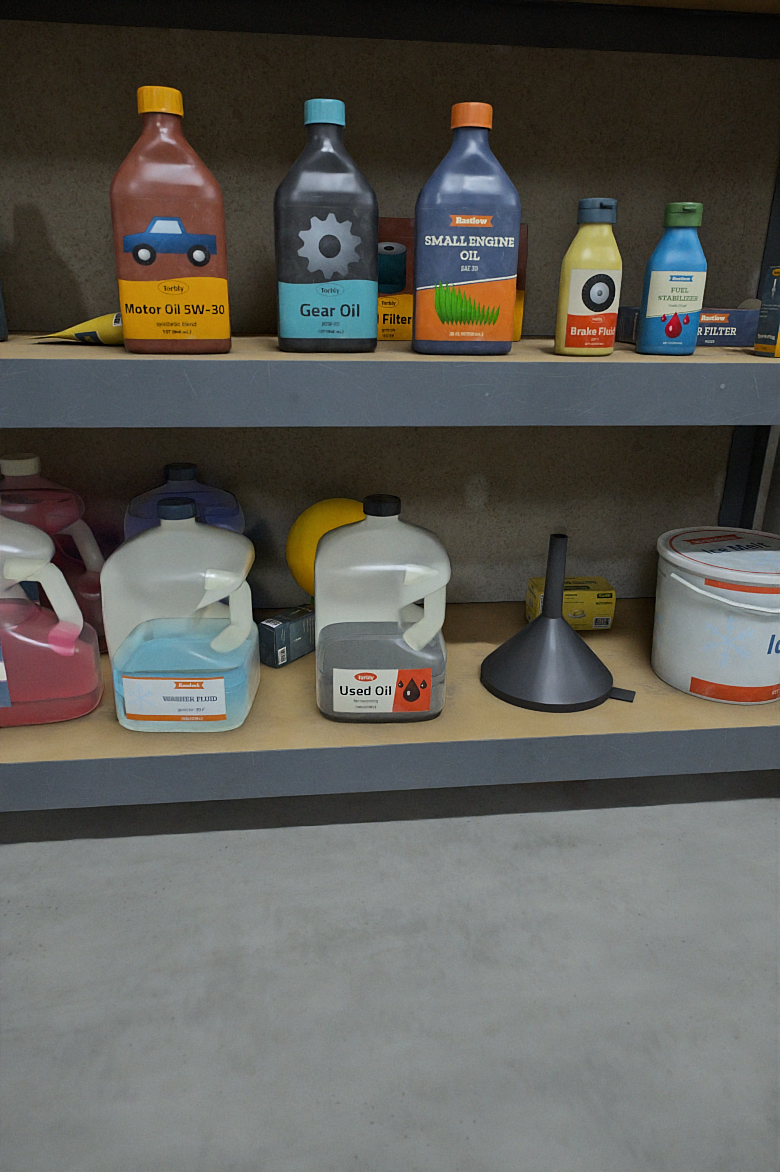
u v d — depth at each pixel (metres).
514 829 0.972
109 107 0.997
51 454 1.138
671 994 0.749
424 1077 0.667
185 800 0.883
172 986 0.749
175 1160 0.601
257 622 1.201
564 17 1.011
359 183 0.771
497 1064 0.679
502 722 0.938
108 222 1.042
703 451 1.249
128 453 1.150
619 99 1.059
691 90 1.065
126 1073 0.666
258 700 0.978
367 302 0.808
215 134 1.020
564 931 0.820
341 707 0.914
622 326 1.035
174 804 1.008
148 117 0.711
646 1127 0.630
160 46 0.980
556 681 0.967
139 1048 0.688
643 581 1.319
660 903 0.860
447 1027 0.712
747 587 0.924
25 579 0.897
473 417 0.767
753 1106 0.648
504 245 0.779
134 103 0.998
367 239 0.787
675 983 0.761
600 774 0.935
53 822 0.971
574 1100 0.650
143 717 0.889
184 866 0.902
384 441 1.186
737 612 0.939
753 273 1.160
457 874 0.897
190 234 0.737
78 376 0.713
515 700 0.973
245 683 0.905
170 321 0.759
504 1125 0.630
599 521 1.272
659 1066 0.680
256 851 0.928
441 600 0.965
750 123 1.088
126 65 0.983
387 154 1.051
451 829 0.971
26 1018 0.714
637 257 1.134
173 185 0.721
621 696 0.996
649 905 0.857
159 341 0.764
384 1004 0.734
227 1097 0.648
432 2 0.989
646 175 1.096
